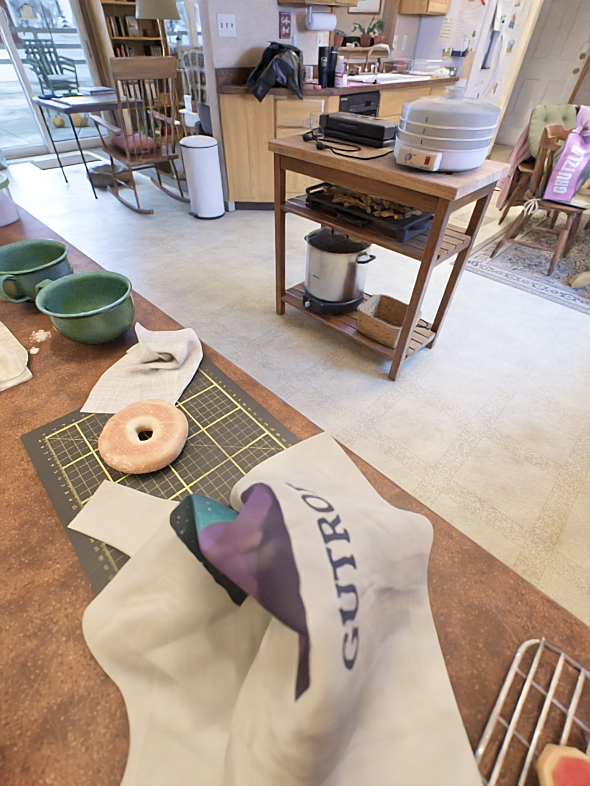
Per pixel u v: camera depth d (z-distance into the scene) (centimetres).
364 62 363.1
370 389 174.6
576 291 245.6
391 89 328.2
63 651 25.1
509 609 27.6
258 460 36.3
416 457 147.1
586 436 157.0
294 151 149.8
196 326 208.1
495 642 26.1
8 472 35.0
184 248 281.0
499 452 149.9
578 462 147.2
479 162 123.9
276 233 184.0
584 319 222.7
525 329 213.6
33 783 20.8
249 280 247.6
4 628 26.0
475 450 150.3
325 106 282.5
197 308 221.4
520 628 26.8
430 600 27.9
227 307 223.0
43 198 353.6
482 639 26.2
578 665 24.0
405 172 125.0
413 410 165.5
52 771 21.1
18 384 43.6
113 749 21.8
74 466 35.3
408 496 34.2
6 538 30.6
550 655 25.6
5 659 24.8
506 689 23.0
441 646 25.9
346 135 156.9
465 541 31.3
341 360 189.5
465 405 168.5
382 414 163.3
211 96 282.8
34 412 40.5
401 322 188.8
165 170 420.5
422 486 137.7
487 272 262.4
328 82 280.9
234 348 194.6
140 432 38.5
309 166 150.7
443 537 31.5
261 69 267.7
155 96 495.5
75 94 355.5
